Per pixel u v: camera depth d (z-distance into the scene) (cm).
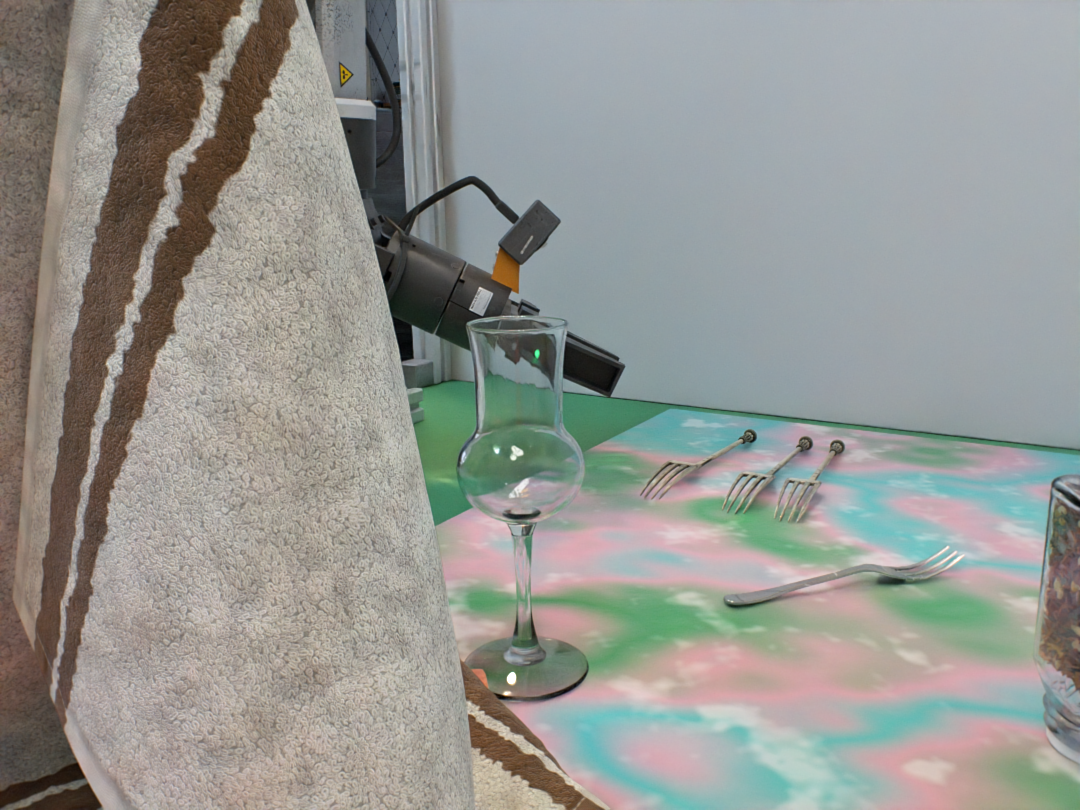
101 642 24.0
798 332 84.1
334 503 23.1
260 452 22.5
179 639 22.6
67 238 24.1
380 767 23.1
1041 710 38.3
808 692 40.0
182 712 22.7
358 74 64.7
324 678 22.8
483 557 55.1
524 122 94.4
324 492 23.0
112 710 23.9
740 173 84.0
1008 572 51.6
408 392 85.4
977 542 55.9
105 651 23.9
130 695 23.4
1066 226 71.7
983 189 74.1
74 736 25.5
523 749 33.5
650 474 70.0
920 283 78.0
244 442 22.4
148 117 22.4
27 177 25.5
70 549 25.0
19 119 24.9
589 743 36.6
